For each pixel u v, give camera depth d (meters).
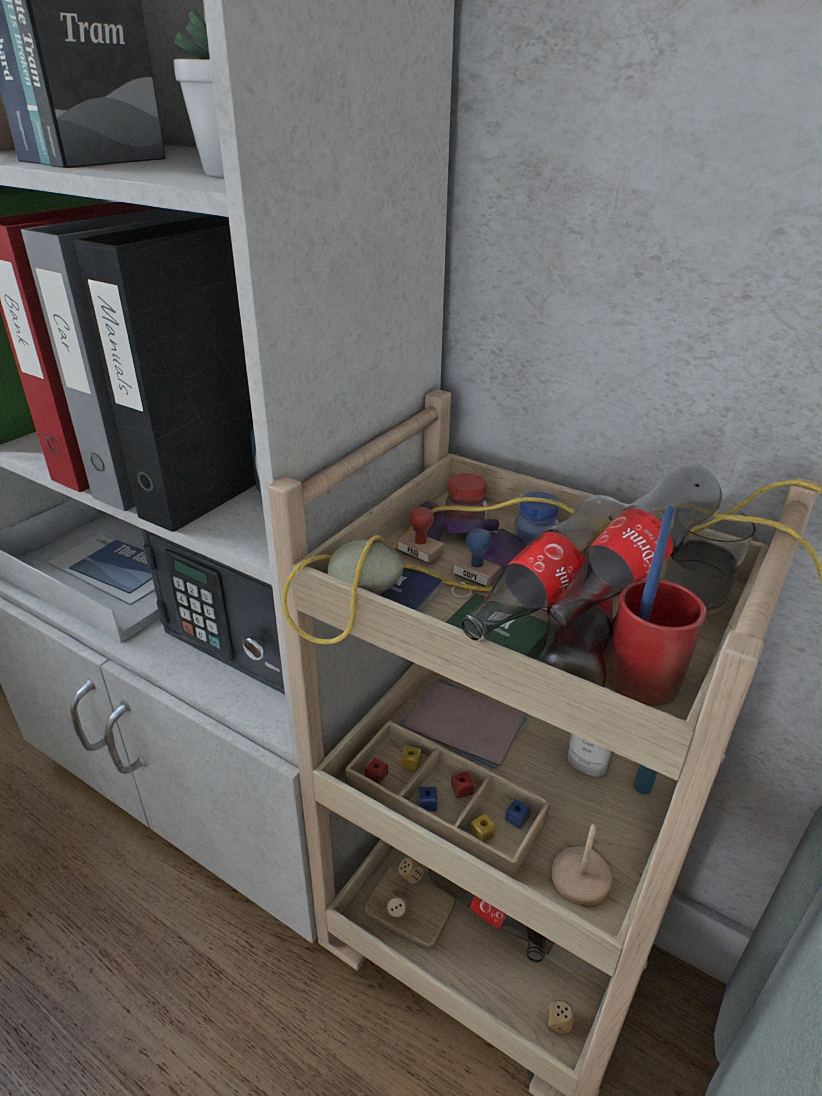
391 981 1.146
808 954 0.580
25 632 1.175
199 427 0.832
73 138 0.703
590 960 0.749
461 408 0.936
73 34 0.673
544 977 1.027
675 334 0.749
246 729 0.956
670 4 0.624
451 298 0.871
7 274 0.787
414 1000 1.123
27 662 1.236
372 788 0.893
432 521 0.791
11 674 1.311
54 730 1.325
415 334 0.824
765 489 0.710
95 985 1.134
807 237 0.648
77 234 0.727
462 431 0.952
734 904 1.081
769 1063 0.568
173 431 0.801
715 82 0.632
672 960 1.180
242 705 0.992
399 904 1.067
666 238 0.711
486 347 0.876
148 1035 1.076
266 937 1.201
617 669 0.623
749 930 1.084
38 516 1.285
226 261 0.792
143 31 0.729
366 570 0.684
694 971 1.166
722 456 0.781
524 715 1.025
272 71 0.540
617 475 0.859
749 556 0.768
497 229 0.800
